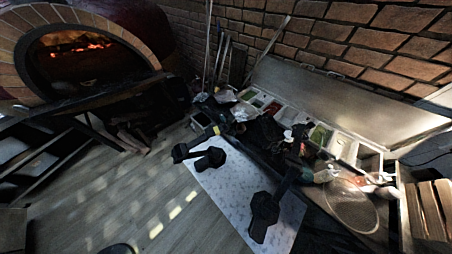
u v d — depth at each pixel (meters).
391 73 0.703
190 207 1.351
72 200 1.349
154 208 1.331
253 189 0.837
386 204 0.710
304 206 0.783
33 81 0.777
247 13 1.073
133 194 1.412
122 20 0.971
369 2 0.623
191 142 0.657
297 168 0.571
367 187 0.769
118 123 1.794
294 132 0.717
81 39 1.589
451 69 0.572
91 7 0.861
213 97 1.344
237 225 0.705
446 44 0.544
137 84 1.107
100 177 1.521
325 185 0.767
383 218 0.664
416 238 0.580
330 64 0.868
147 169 1.611
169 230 1.216
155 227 1.227
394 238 0.866
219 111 1.193
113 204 1.340
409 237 0.592
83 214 1.272
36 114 0.785
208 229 1.234
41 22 0.679
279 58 1.098
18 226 1.060
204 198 1.415
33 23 0.665
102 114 1.651
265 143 0.833
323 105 1.029
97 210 1.299
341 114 0.971
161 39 1.369
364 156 1.002
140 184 1.486
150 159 1.705
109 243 1.138
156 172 1.590
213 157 0.843
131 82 1.089
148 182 1.505
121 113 1.695
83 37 1.597
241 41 1.276
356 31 0.701
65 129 1.457
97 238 1.157
